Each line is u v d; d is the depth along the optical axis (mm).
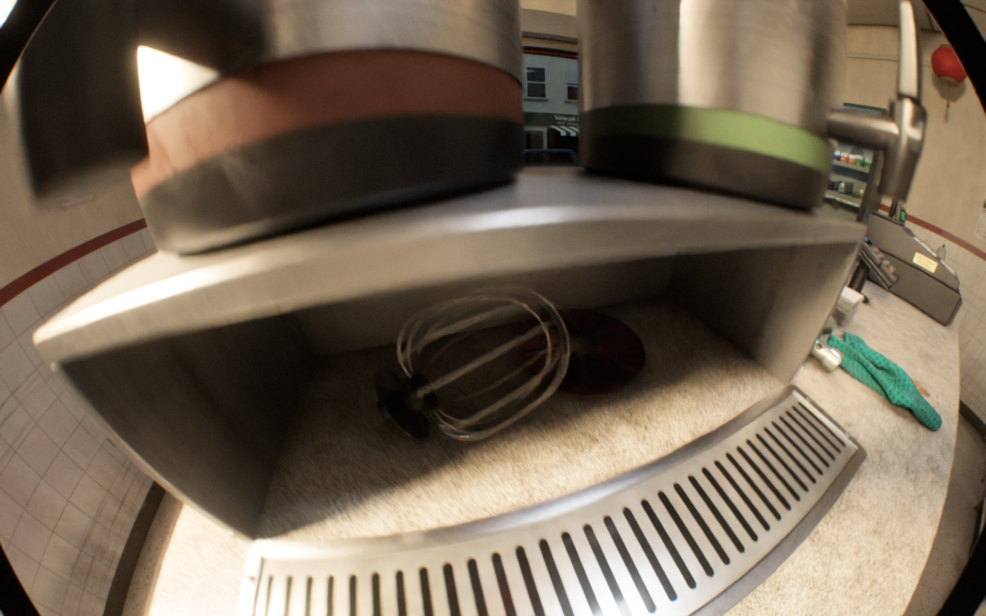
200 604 93
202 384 143
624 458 207
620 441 221
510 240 74
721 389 253
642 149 148
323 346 336
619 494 171
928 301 283
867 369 206
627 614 104
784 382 238
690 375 277
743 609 91
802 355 215
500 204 85
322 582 123
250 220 64
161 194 55
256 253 64
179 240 64
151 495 759
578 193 104
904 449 116
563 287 375
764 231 95
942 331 227
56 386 413
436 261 72
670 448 207
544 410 259
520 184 134
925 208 741
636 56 121
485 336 365
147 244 1001
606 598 115
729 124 107
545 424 245
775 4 58
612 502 166
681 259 385
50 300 417
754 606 90
